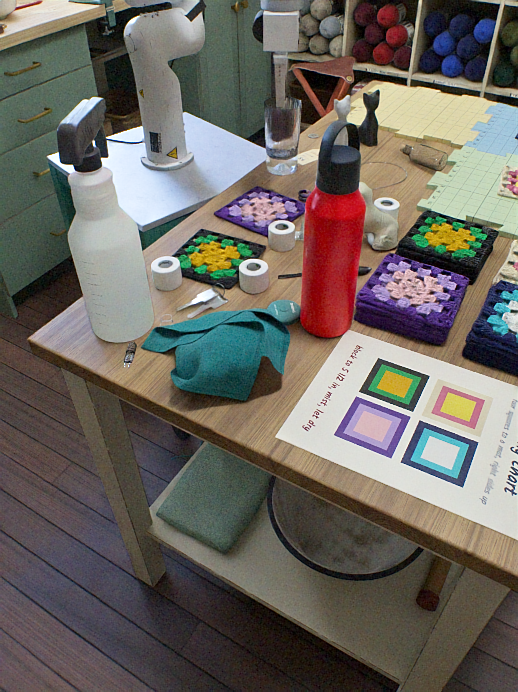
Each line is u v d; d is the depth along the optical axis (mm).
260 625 1234
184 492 1207
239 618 1246
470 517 579
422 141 1263
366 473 621
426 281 816
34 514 1443
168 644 1207
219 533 1128
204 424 678
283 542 1026
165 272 847
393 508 590
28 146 1798
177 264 861
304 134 1299
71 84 1856
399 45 2564
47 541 1387
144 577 1284
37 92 1755
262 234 980
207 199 1207
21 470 1543
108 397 895
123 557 1355
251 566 1108
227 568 1106
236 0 2443
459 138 1250
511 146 1218
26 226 1902
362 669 1164
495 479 612
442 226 934
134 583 1307
